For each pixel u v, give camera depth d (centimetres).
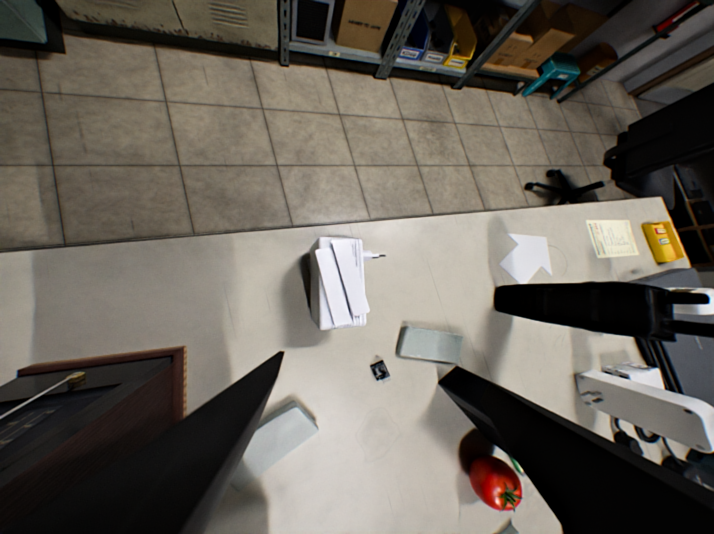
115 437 14.8
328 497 23.9
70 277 21.0
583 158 180.8
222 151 99.9
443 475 27.9
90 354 20.5
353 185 115.9
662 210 54.8
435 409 29.1
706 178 194.2
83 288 21.1
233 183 98.8
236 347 23.9
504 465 26.9
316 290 21.2
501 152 153.5
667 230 52.4
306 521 23.0
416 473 27.0
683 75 201.1
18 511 10.1
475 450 29.7
